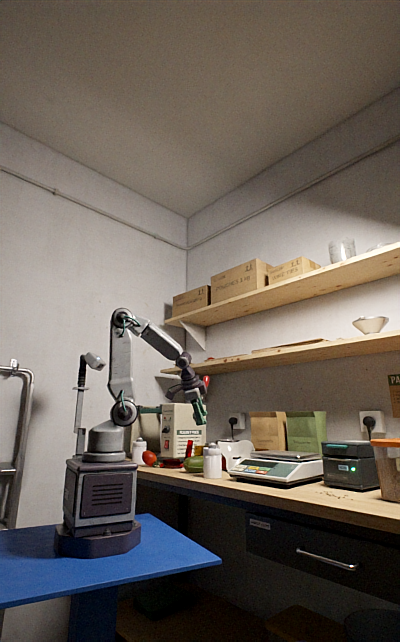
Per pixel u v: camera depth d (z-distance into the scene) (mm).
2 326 1641
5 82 1605
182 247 2538
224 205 2368
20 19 1353
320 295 1708
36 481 1617
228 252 2254
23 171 1852
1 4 1305
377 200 1582
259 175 2172
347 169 1724
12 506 1459
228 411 2011
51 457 1681
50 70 1548
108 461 963
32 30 1391
